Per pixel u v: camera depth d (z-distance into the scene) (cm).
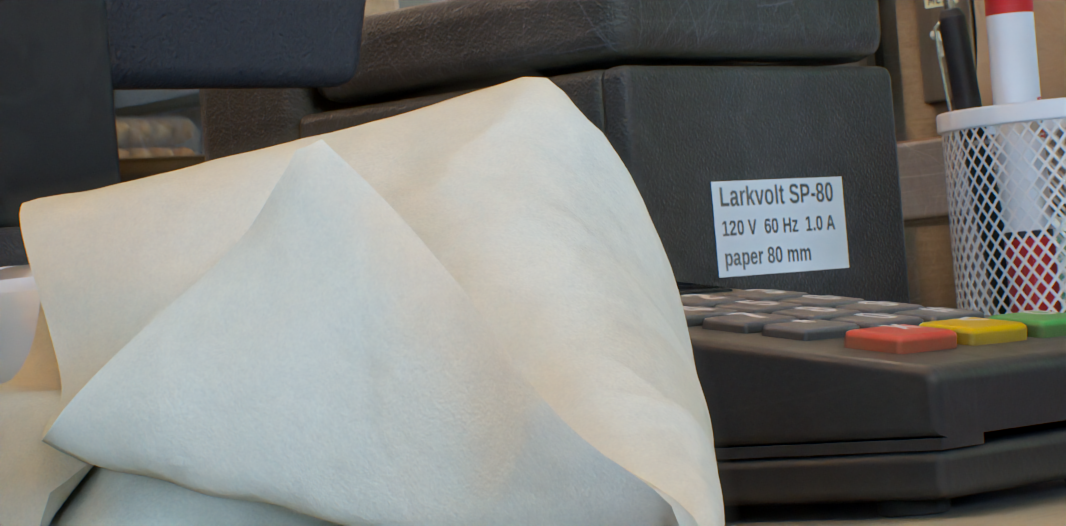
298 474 41.3
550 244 44.6
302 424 41.2
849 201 104.9
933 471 50.3
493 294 43.8
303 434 41.2
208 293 42.4
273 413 41.3
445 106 48.2
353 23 89.3
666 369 43.3
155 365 42.1
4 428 46.6
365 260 41.2
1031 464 52.0
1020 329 54.5
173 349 42.2
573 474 39.0
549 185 45.9
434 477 40.5
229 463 41.6
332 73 89.3
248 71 87.0
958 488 50.5
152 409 42.0
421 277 40.7
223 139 108.3
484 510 40.2
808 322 54.6
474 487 40.2
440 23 101.5
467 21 100.7
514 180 45.9
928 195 136.5
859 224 105.2
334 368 41.0
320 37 88.5
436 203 45.6
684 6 99.0
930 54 325.6
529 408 39.2
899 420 50.7
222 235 47.4
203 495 44.0
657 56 98.7
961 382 50.7
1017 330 54.4
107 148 81.5
